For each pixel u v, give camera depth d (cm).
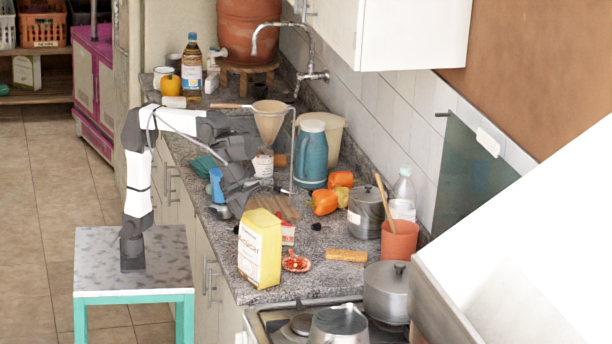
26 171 597.5
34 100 654.2
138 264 326.5
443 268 173.7
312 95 440.3
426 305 175.8
